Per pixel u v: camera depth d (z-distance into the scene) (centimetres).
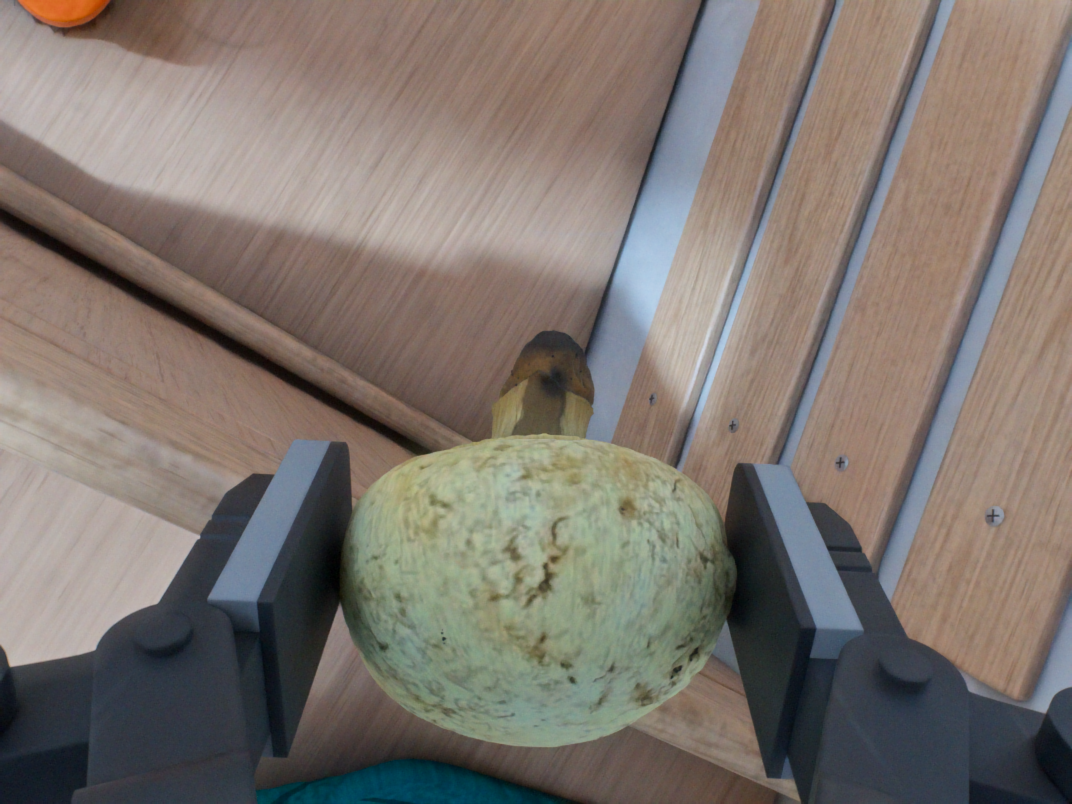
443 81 39.2
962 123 27.8
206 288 33.8
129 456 14.0
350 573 11.3
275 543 10.1
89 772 7.1
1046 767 8.3
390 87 38.3
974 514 24.1
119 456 13.9
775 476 12.1
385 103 38.4
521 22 40.2
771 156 35.8
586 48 41.8
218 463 15.0
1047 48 25.8
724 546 12.0
